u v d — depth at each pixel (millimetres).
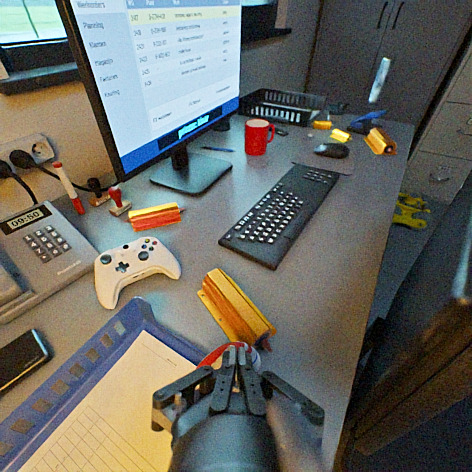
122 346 385
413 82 1743
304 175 728
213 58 638
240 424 126
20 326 414
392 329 412
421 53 1641
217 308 433
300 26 1675
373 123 1042
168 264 466
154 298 452
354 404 409
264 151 866
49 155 643
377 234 572
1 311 401
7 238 481
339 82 1965
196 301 447
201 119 681
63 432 308
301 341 393
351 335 400
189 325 414
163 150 592
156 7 451
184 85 580
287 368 365
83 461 288
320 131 1024
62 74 609
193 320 420
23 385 350
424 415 275
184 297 453
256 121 855
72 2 339
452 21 1496
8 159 574
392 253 1550
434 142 1740
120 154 490
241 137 983
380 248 540
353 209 641
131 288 468
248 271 496
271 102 1295
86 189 639
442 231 411
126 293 460
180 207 651
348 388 345
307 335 400
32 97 603
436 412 262
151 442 300
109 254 458
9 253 465
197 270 498
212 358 299
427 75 1687
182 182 714
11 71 600
